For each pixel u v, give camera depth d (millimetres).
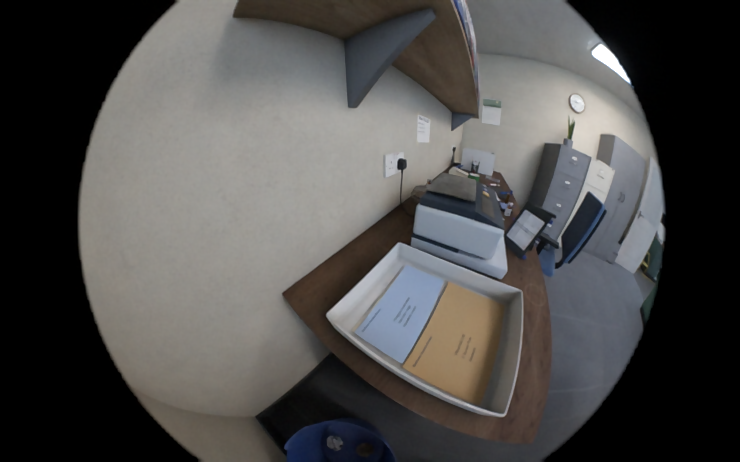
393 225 578
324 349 591
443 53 252
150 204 79
